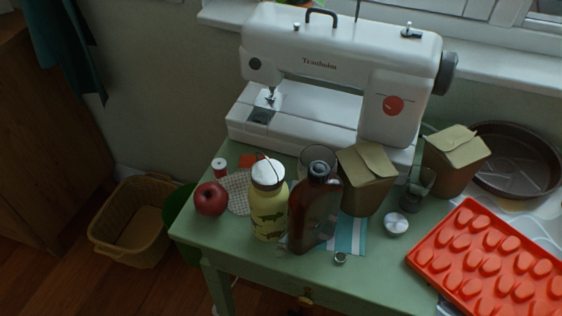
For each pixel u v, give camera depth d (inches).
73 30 45.27
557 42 31.81
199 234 29.27
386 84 26.38
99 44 46.01
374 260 27.98
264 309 54.99
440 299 26.15
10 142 45.26
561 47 31.98
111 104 53.90
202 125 50.45
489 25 32.67
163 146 57.07
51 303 55.43
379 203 29.30
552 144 33.19
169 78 46.15
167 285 57.16
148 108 51.72
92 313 54.56
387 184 27.57
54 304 55.34
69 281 57.49
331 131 31.95
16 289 56.71
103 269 58.70
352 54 26.17
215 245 28.70
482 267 27.02
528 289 26.01
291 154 33.42
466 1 32.11
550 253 27.43
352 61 26.44
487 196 31.47
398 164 30.00
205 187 28.90
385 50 25.68
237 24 35.84
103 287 56.94
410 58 25.26
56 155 52.27
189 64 43.41
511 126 34.88
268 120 33.25
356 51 26.02
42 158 50.21
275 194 25.18
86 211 65.21
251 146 34.90
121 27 42.85
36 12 39.89
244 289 56.80
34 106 47.04
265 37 27.51
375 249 28.53
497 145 34.89
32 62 45.22
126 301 55.65
